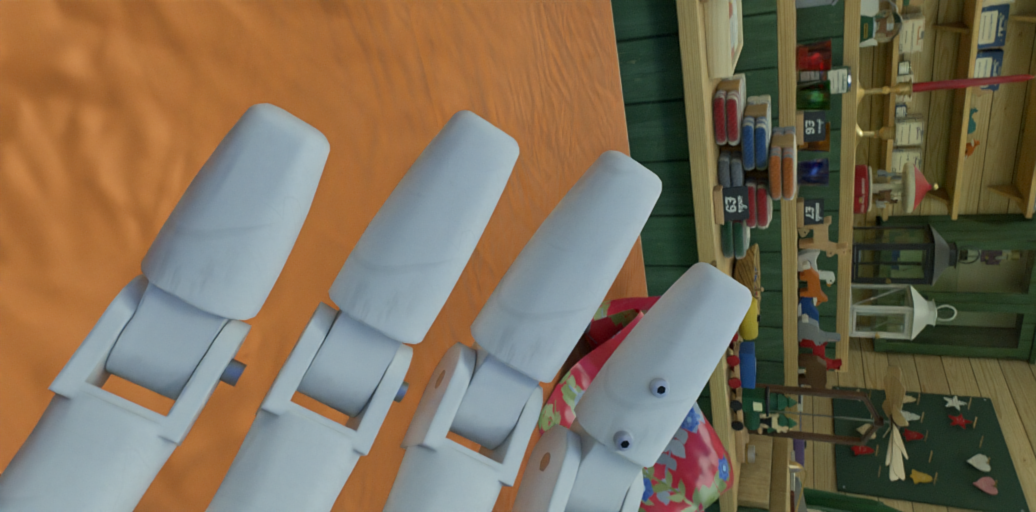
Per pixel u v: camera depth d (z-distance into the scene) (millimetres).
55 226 151
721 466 458
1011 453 2657
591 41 531
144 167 172
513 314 86
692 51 916
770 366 1526
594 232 84
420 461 83
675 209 1079
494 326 86
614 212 84
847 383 3197
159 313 72
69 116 154
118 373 74
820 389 1349
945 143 2988
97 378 73
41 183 149
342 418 245
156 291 71
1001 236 2877
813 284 1441
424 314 81
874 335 1670
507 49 381
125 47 167
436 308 83
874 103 3011
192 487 185
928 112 2950
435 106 307
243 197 70
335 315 84
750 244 1390
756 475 1429
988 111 2864
